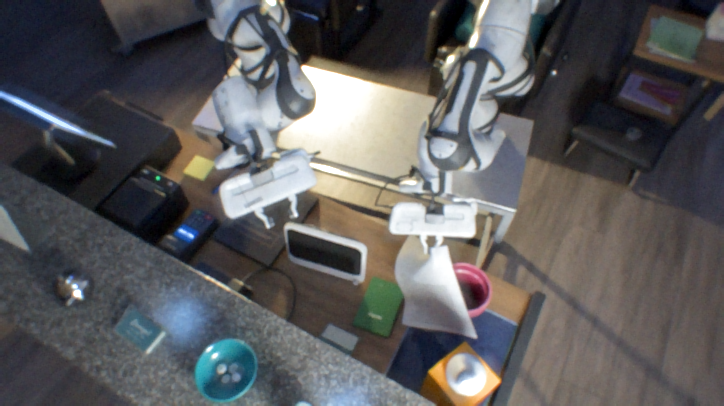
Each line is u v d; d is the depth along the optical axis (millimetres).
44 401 1938
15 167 1511
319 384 966
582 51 3117
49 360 2028
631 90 2689
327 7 2672
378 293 1371
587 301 2171
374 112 1778
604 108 2492
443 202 2307
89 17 3320
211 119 1759
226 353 985
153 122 1616
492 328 1324
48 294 1073
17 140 2703
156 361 991
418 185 1065
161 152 1589
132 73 3006
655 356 2034
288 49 1032
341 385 965
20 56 3096
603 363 2019
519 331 1313
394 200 2475
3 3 3409
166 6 2940
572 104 2853
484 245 2178
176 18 3029
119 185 1481
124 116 1631
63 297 1030
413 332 1318
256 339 1016
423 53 3108
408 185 1084
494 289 1389
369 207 2452
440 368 1048
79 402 1936
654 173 2570
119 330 1012
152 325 1017
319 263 1379
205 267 1400
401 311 1353
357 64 3050
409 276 1249
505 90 1366
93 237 1153
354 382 968
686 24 2443
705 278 2232
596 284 2216
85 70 3022
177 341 1014
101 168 1508
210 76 2991
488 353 1287
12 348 2056
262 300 1371
